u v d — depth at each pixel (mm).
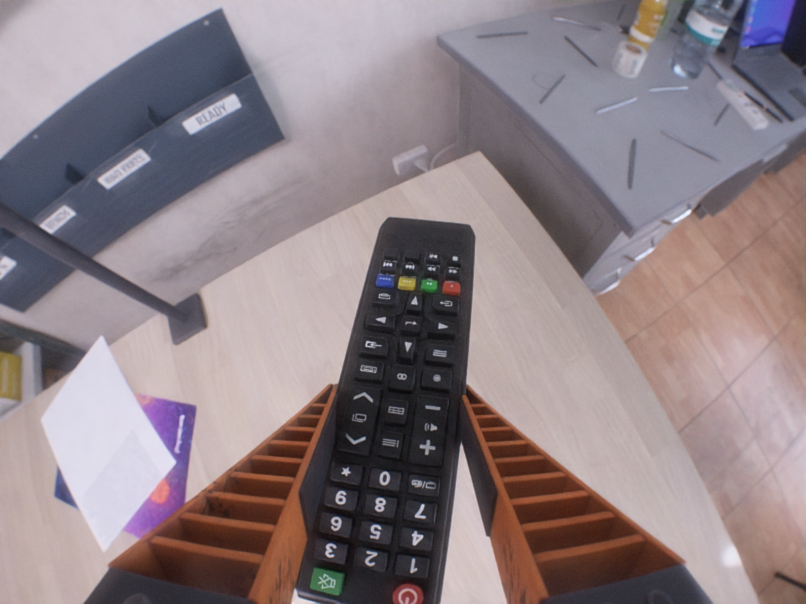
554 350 414
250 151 777
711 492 954
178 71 565
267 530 59
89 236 693
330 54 713
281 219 1131
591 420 380
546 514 70
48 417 437
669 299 1218
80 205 615
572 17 754
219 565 52
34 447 420
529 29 734
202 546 52
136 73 516
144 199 712
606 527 62
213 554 51
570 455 370
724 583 284
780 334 1108
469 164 520
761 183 1372
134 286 357
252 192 968
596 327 418
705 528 315
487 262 461
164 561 52
